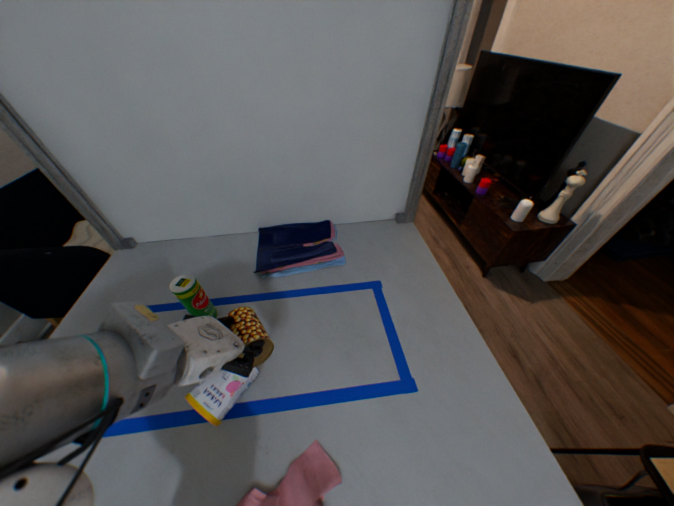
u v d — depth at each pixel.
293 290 0.855
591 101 1.179
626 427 1.144
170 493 0.494
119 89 0.686
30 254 1.121
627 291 1.692
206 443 0.551
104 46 0.621
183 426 0.575
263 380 0.644
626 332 1.478
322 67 0.705
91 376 0.214
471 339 0.710
